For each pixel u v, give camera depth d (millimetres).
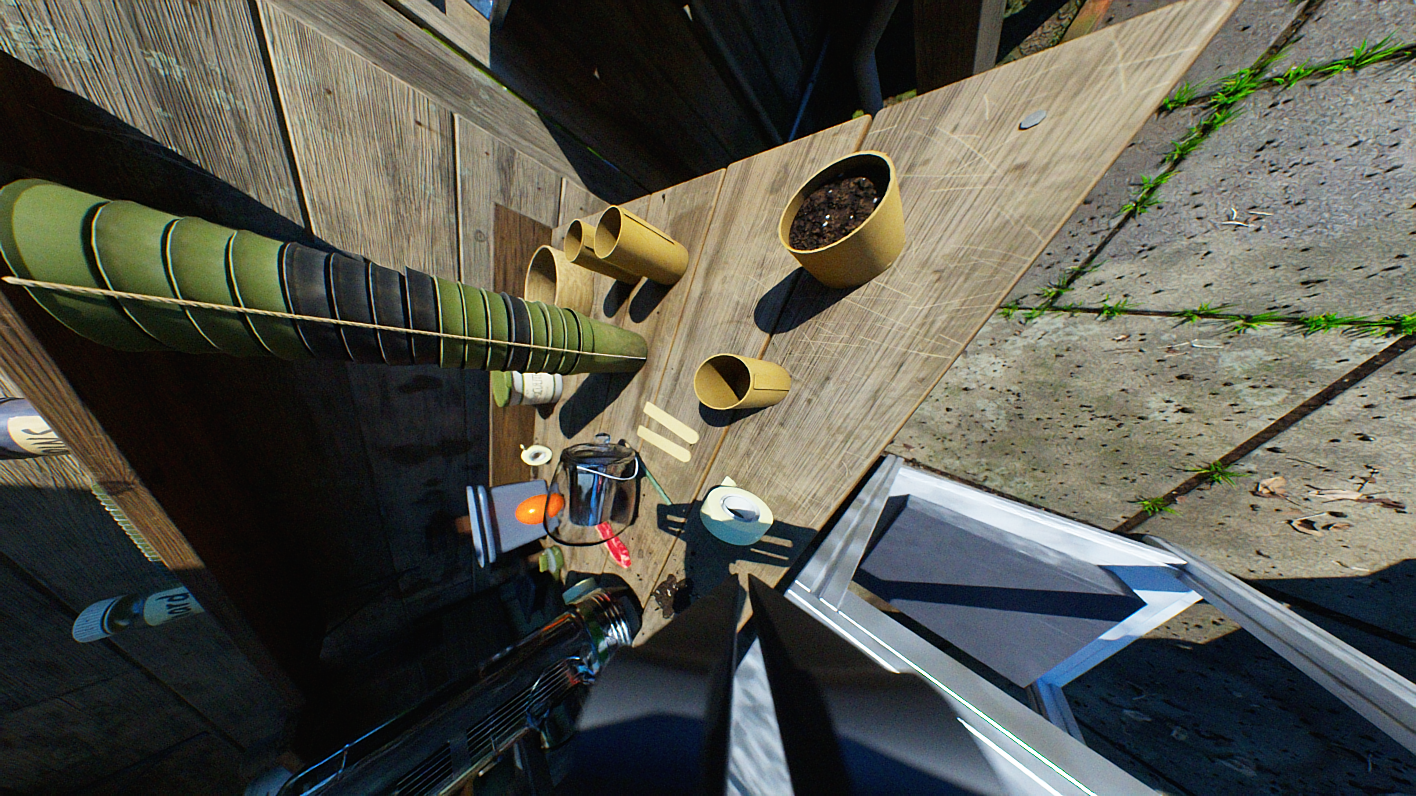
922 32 290
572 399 484
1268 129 421
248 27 265
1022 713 170
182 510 299
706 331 247
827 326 174
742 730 283
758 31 628
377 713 874
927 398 732
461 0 372
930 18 277
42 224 95
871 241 121
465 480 654
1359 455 397
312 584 557
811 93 801
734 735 292
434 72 387
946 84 332
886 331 152
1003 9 288
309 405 423
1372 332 381
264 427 405
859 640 197
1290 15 404
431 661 868
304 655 498
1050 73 108
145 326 115
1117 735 563
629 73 452
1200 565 419
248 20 263
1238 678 471
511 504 563
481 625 789
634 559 374
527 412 634
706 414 256
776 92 731
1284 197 417
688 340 264
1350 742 416
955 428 698
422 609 773
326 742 660
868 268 142
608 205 544
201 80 264
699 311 251
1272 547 443
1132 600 399
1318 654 278
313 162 322
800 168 178
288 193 322
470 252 451
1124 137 98
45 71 226
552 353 231
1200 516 483
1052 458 593
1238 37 430
